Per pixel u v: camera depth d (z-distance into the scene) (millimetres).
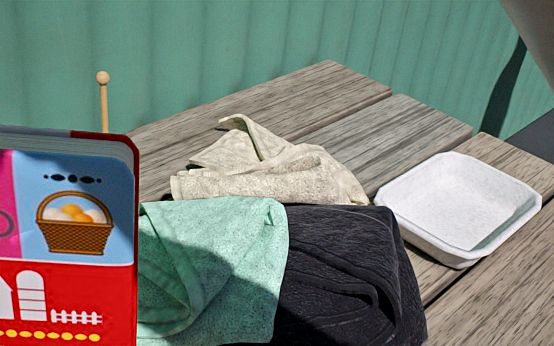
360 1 1001
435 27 1204
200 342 458
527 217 620
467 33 1322
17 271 351
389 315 480
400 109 843
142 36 703
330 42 985
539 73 1737
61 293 362
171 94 791
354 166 718
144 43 711
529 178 736
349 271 484
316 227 525
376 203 616
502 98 1649
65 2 621
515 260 612
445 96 1397
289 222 533
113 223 336
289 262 496
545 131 1181
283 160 599
